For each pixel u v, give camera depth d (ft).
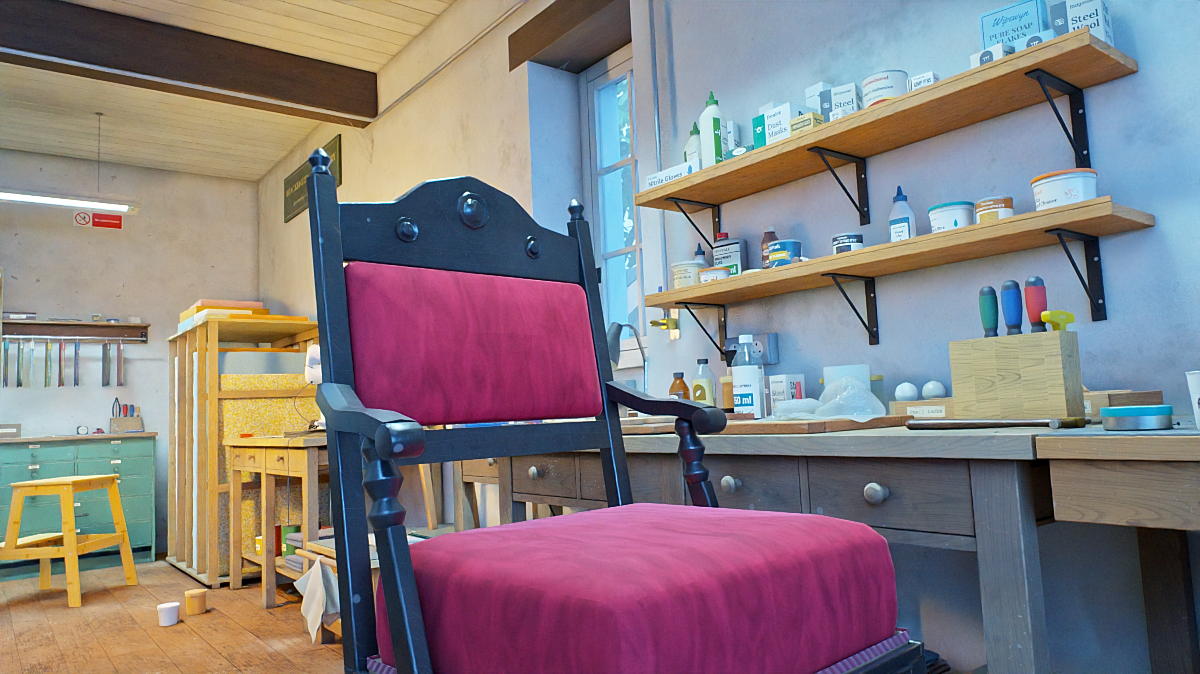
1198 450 3.175
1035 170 5.922
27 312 18.660
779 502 4.957
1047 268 5.839
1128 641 5.378
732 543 3.067
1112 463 3.448
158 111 17.315
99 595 15.219
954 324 6.386
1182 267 5.184
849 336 7.152
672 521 3.521
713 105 7.682
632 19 9.654
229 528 15.891
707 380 7.996
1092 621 5.553
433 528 12.034
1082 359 5.641
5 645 11.843
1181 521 3.246
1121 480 3.419
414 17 13.783
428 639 3.159
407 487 14.353
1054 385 4.425
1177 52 5.233
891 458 4.359
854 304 7.119
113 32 13.129
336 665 10.129
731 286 7.304
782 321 7.751
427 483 12.048
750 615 2.805
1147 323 5.332
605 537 3.194
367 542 3.658
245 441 14.305
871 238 6.998
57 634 12.367
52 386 19.214
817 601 3.092
